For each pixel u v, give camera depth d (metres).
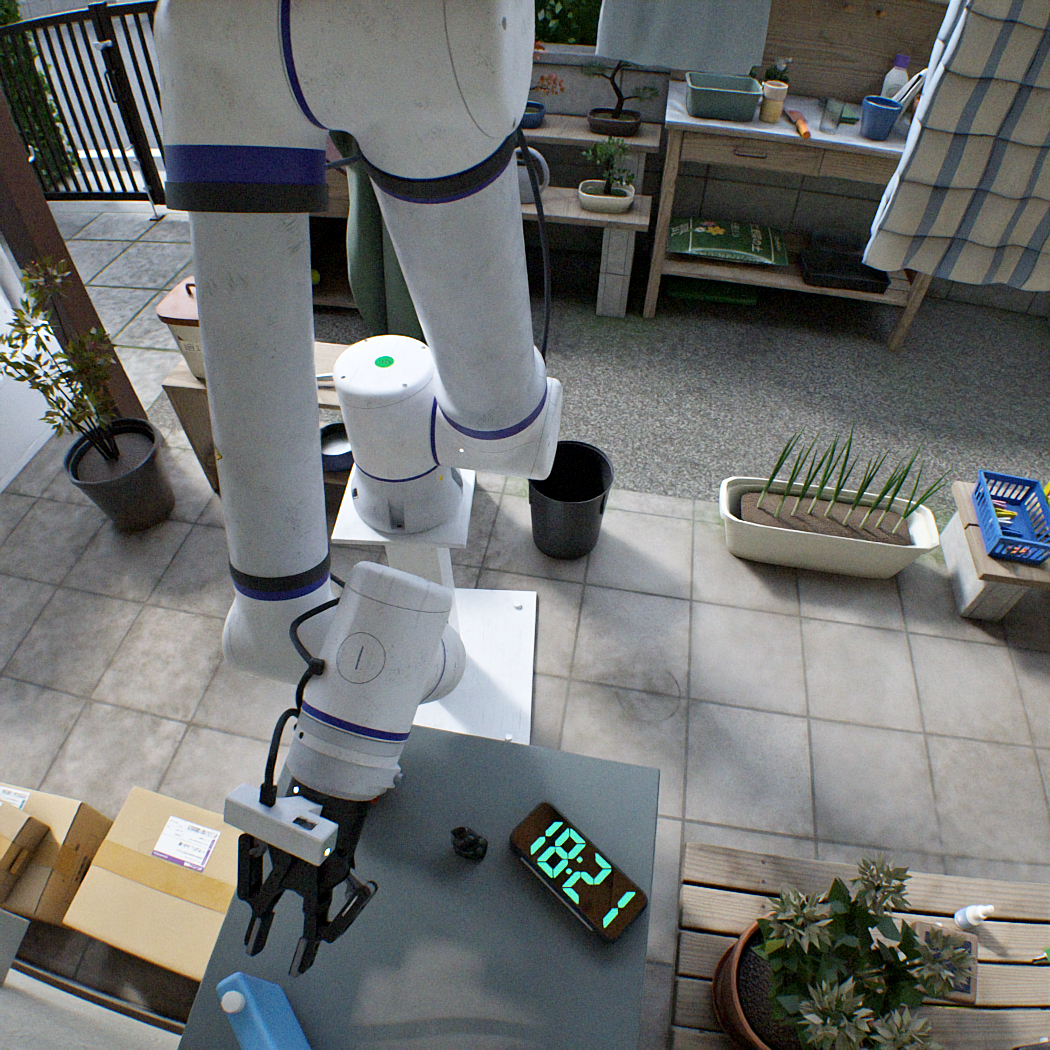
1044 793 1.487
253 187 0.476
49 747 1.530
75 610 1.788
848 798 1.494
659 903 1.353
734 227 2.640
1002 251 1.510
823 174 2.201
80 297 1.766
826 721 1.618
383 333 1.438
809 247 2.737
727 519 1.833
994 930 0.939
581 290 2.886
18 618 1.765
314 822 0.501
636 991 0.650
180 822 1.256
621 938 0.684
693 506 2.076
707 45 1.207
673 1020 0.884
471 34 0.400
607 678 1.690
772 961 0.710
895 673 1.705
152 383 2.445
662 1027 1.203
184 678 1.667
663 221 2.435
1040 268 1.504
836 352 2.628
